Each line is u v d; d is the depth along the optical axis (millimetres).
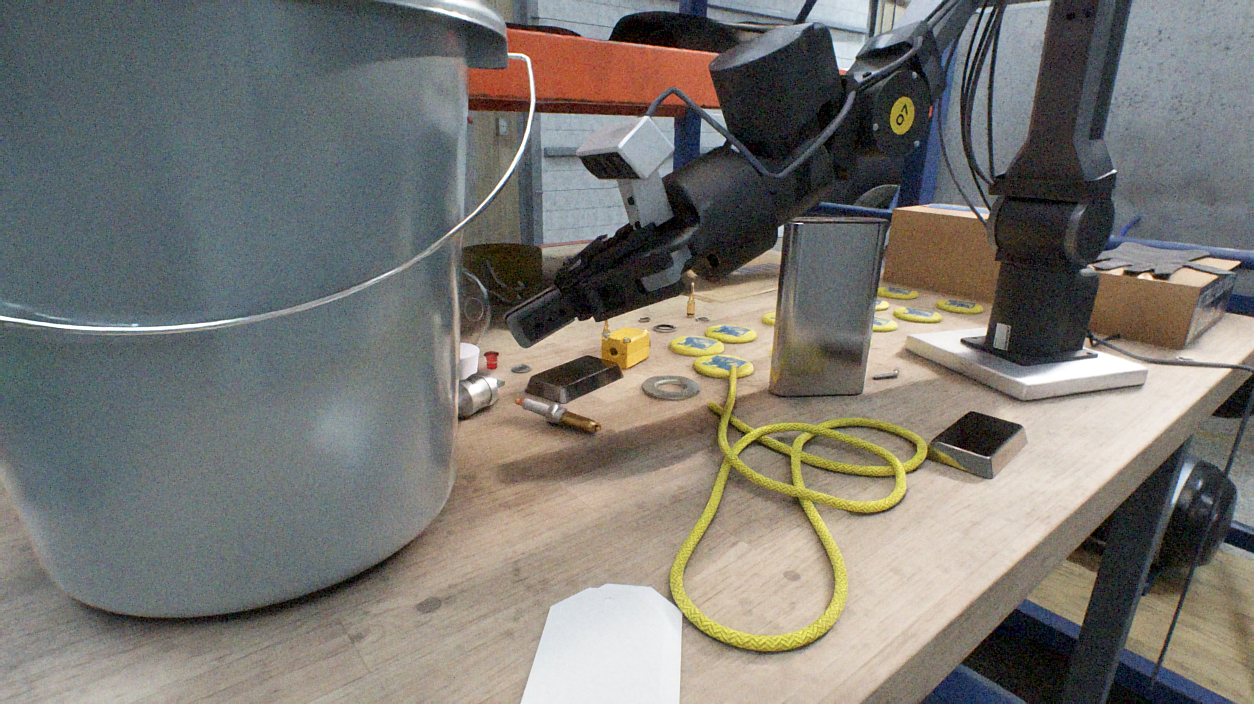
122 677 274
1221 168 1551
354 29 246
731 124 414
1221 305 835
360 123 259
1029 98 1826
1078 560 1560
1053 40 564
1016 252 626
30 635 295
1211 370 663
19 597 318
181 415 258
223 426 265
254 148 235
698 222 400
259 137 235
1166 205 1642
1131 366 618
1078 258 586
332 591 326
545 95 645
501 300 954
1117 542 959
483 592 328
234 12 218
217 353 254
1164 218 1650
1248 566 1551
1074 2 544
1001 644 1546
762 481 417
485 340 777
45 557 298
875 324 774
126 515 271
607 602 321
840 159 433
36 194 219
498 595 326
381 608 315
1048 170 588
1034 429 522
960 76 1952
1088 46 542
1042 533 386
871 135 433
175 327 242
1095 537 1562
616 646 292
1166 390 608
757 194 399
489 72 603
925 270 975
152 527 275
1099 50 540
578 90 666
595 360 615
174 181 227
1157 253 882
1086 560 1560
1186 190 1607
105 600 293
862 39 7306
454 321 355
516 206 5228
